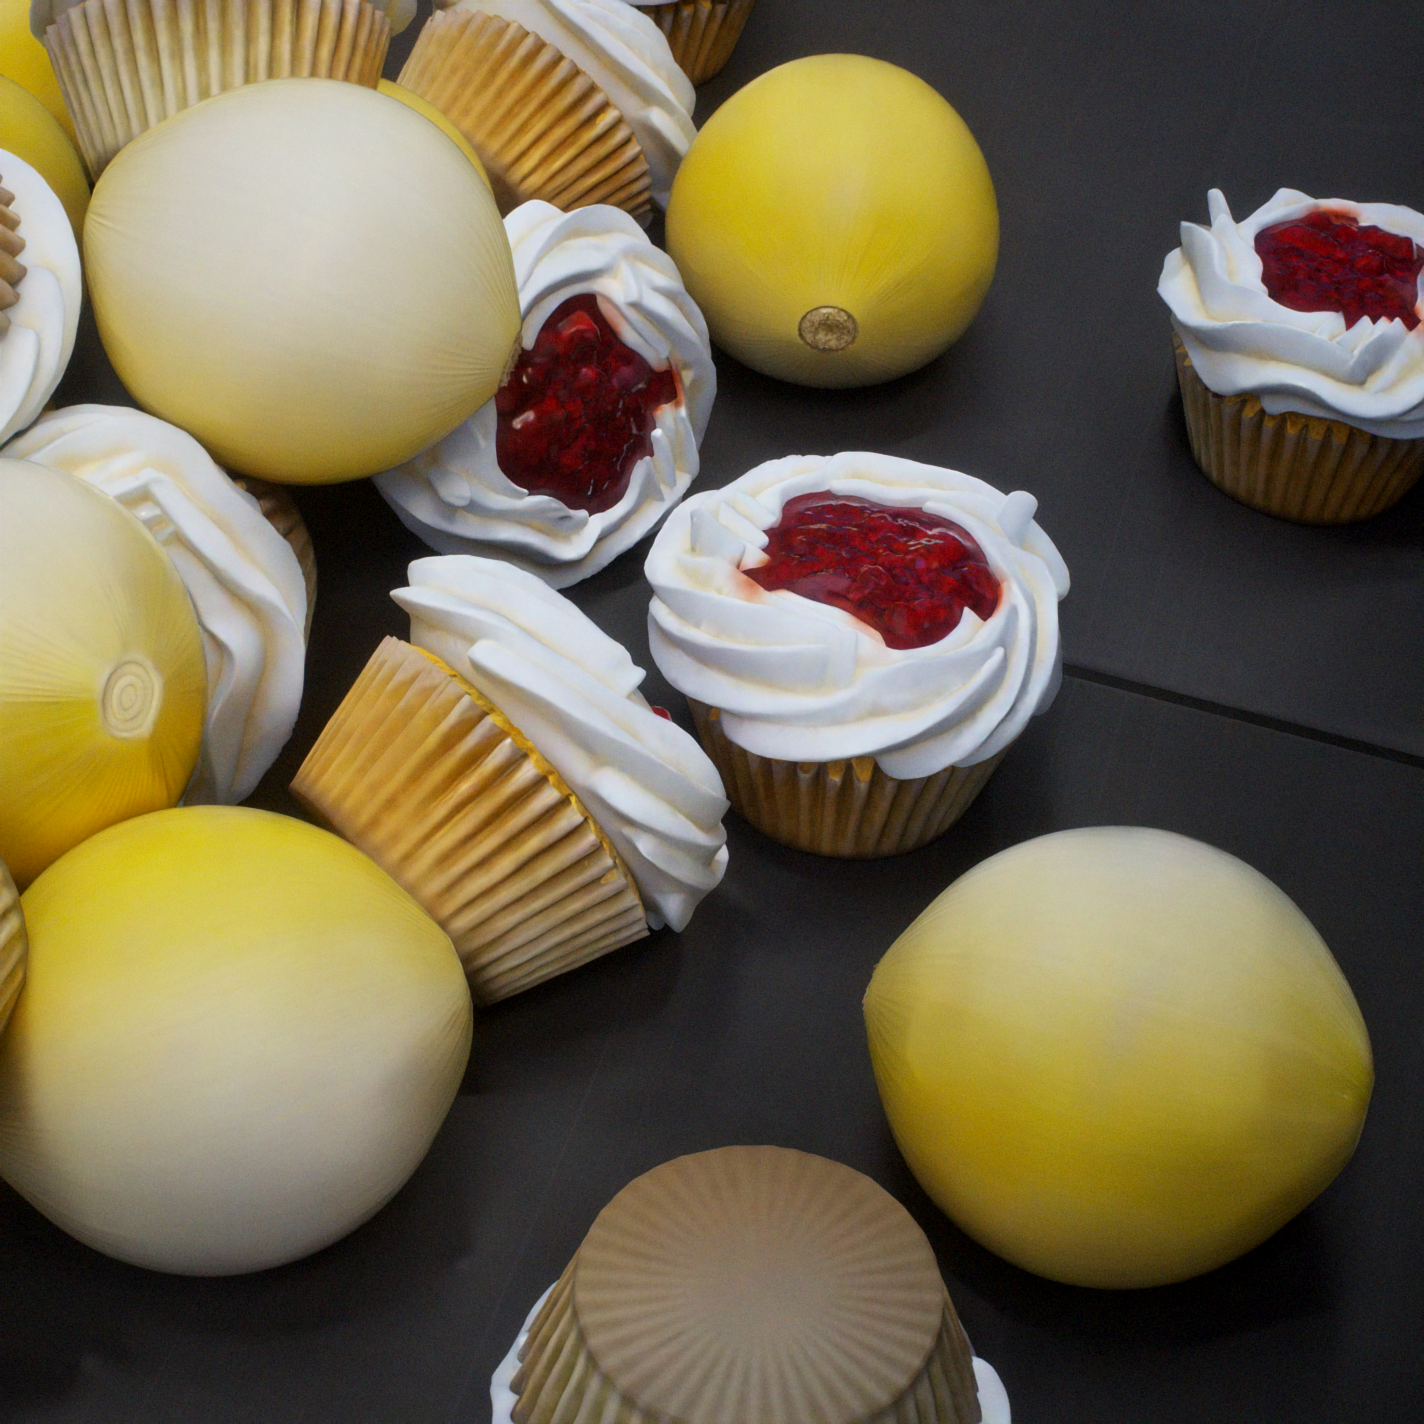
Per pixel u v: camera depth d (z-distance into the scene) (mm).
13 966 407
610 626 582
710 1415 377
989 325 673
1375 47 795
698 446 601
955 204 605
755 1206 404
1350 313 594
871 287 600
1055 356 665
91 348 641
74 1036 409
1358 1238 476
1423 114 768
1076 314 679
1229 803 555
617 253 563
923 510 534
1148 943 423
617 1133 483
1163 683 581
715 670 508
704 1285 393
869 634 504
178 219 481
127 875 422
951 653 500
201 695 460
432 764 466
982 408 647
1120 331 675
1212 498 628
